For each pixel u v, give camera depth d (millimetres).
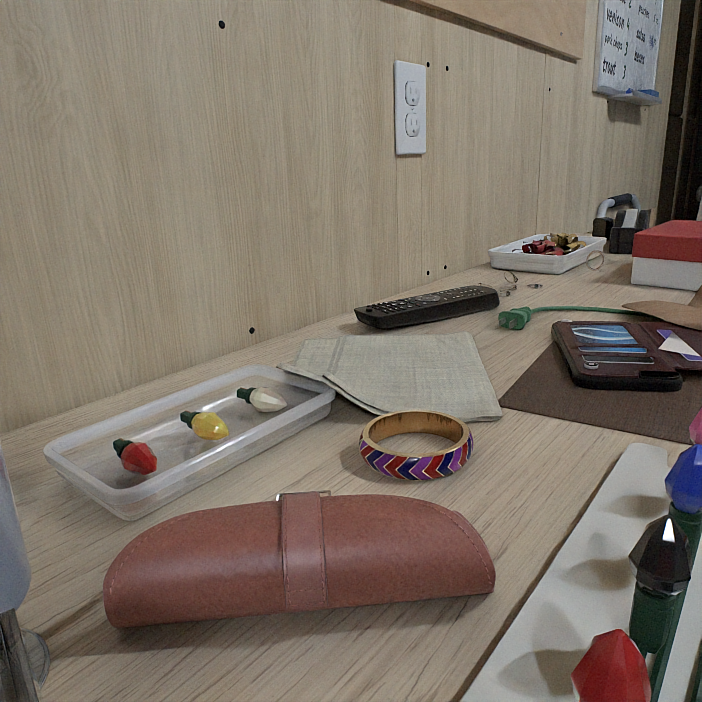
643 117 1689
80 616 230
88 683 199
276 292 608
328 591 211
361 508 228
